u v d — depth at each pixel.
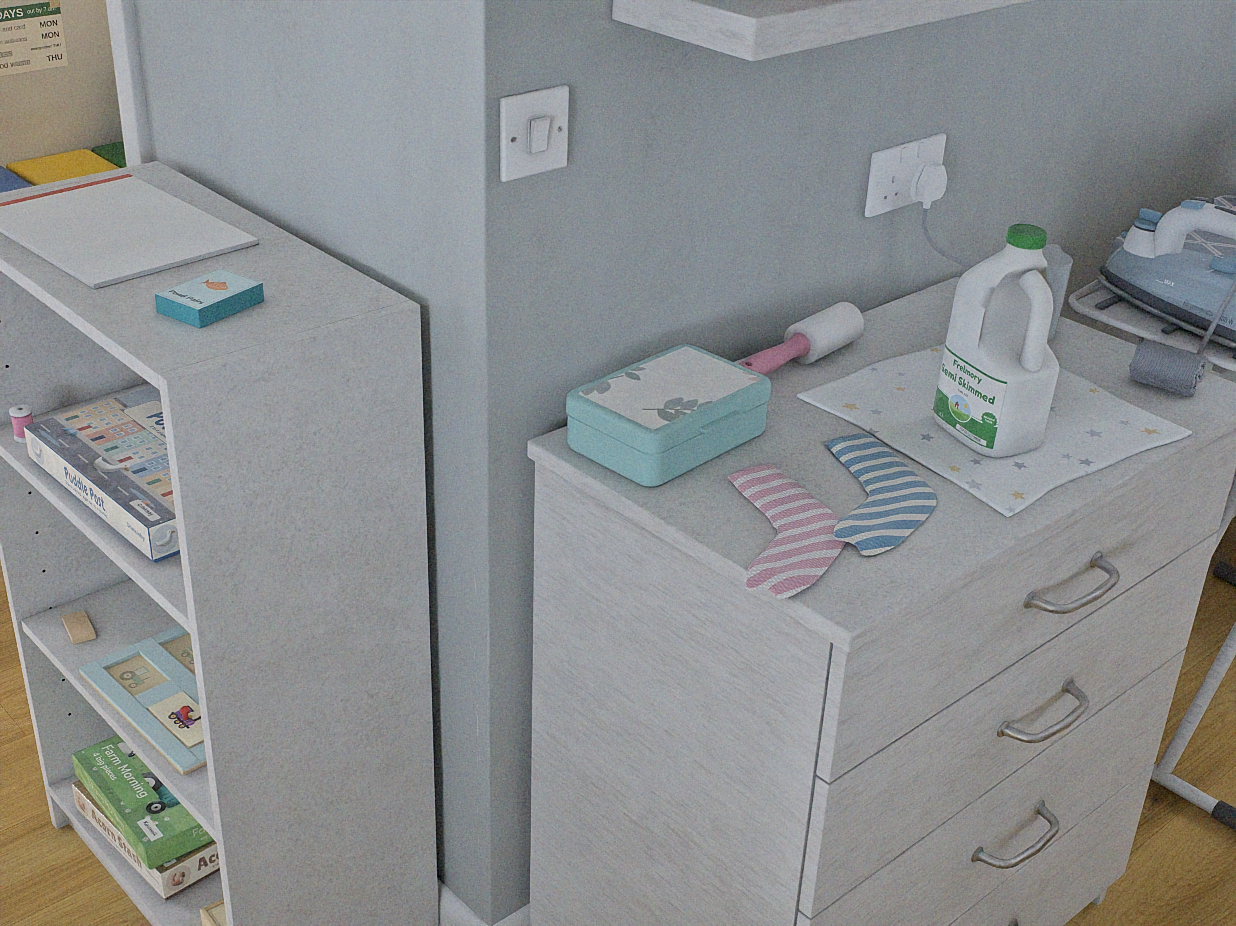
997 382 1.627
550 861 1.962
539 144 1.534
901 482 1.609
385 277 1.723
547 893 1.995
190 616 1.618
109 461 1.831
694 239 1.768
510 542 1.761
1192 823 2.434
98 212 1.836
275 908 1.871
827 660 1.436
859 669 1.442
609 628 1.695
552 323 1.666
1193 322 1.971
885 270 2.054
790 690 1.490
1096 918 2.249
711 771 1.632
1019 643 1.663
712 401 1.633
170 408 1.485
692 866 1.717
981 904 1.894
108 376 2.087
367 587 1.761
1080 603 1.627
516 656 1.850
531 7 1.475
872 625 1.401
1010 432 1.654
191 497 1.544
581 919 1.948
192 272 1.703
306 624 1.719
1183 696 2.721
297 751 1.789
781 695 1.503
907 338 1.951
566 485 1.671
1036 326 1.605
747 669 1.531
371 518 1.722
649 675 1.664
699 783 1.656
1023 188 2.207
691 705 1.623
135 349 1.527
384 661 1.828
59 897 2.215
